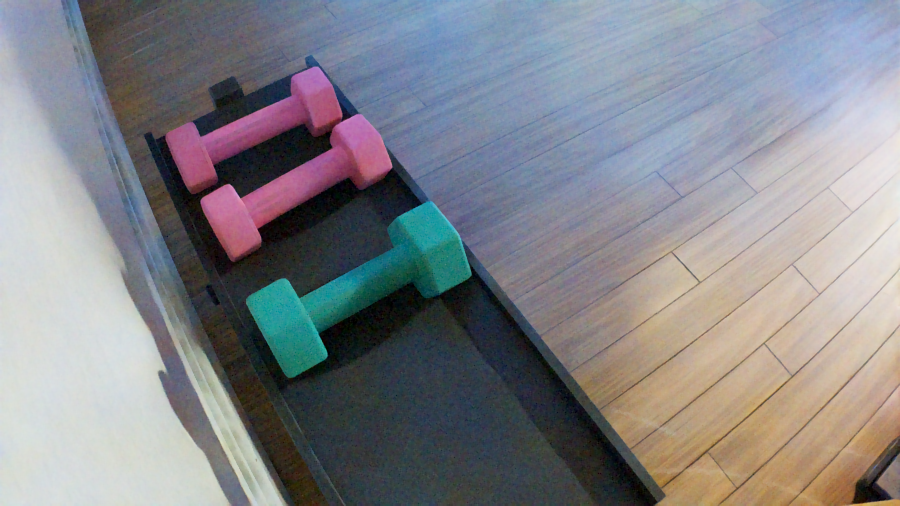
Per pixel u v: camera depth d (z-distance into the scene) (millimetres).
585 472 418
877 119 1004
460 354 464
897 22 1181
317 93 536
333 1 1160
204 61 1080
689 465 703
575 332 796
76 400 227
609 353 780
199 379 604
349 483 416
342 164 513
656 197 905
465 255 455
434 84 1029
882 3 1218
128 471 245
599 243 864
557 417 439
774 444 710
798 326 793
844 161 947
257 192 495
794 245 860
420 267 452
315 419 439
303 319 413
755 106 1008
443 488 414
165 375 454
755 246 860
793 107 1010
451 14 1129
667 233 872
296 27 1120
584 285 831
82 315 301
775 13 1158
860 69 1078
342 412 442
